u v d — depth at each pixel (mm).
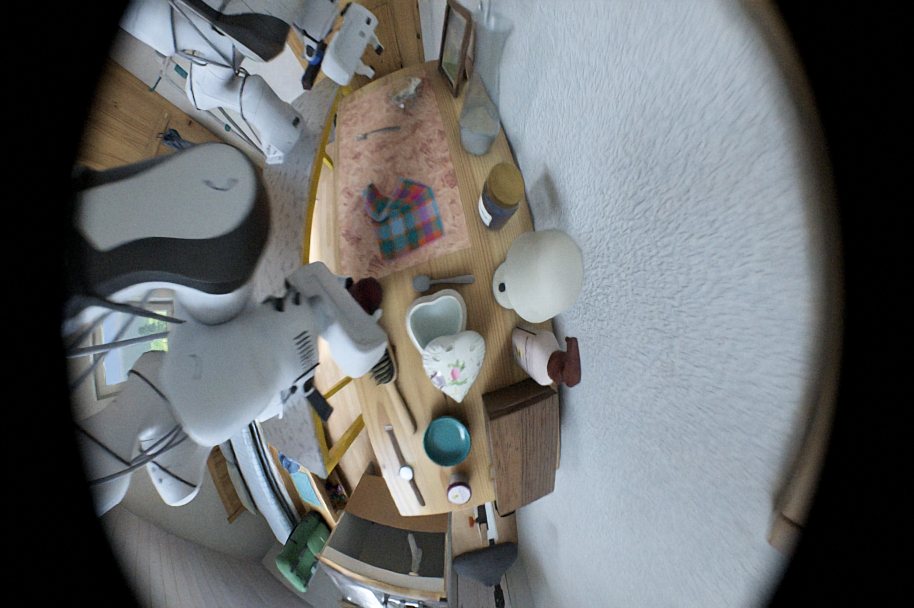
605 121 110
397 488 330
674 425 62
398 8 492
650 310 109
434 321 336
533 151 282
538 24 120
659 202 77
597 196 164
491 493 330
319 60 173
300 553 358
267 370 94
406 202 329
